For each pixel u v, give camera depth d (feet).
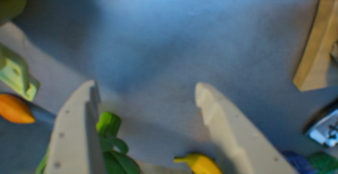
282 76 0.384
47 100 0.517
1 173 0.411
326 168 0.857
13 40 0.296
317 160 0.996
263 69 0.371
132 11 0.277
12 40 0.296
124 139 0.716
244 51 0.336
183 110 0.513
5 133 0.557
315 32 0.249
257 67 0.368
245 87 0.425
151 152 0.829
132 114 0.544
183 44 0.334
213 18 0.284
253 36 0.305
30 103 0.550
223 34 0.309
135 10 0.276
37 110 0.592
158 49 0.345
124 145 0.404
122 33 0.314
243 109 0.504
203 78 0.406
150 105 0.499
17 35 0.287
